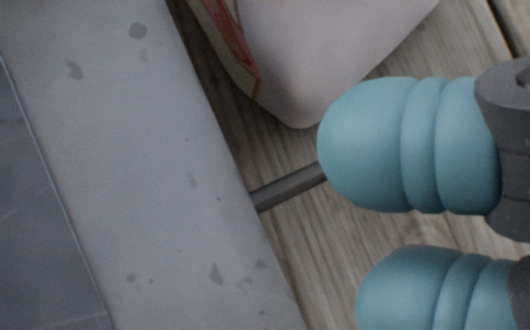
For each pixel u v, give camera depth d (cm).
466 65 35.6
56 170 19.8
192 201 20.2
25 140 19.8
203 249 20.1
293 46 30.0
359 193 13.1
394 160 12.8
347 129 13.0
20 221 19.5
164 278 19.9
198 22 34.1
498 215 12.8
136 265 19.8
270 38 29.6
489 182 12.5
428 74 35.3
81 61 20.3
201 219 20.2
